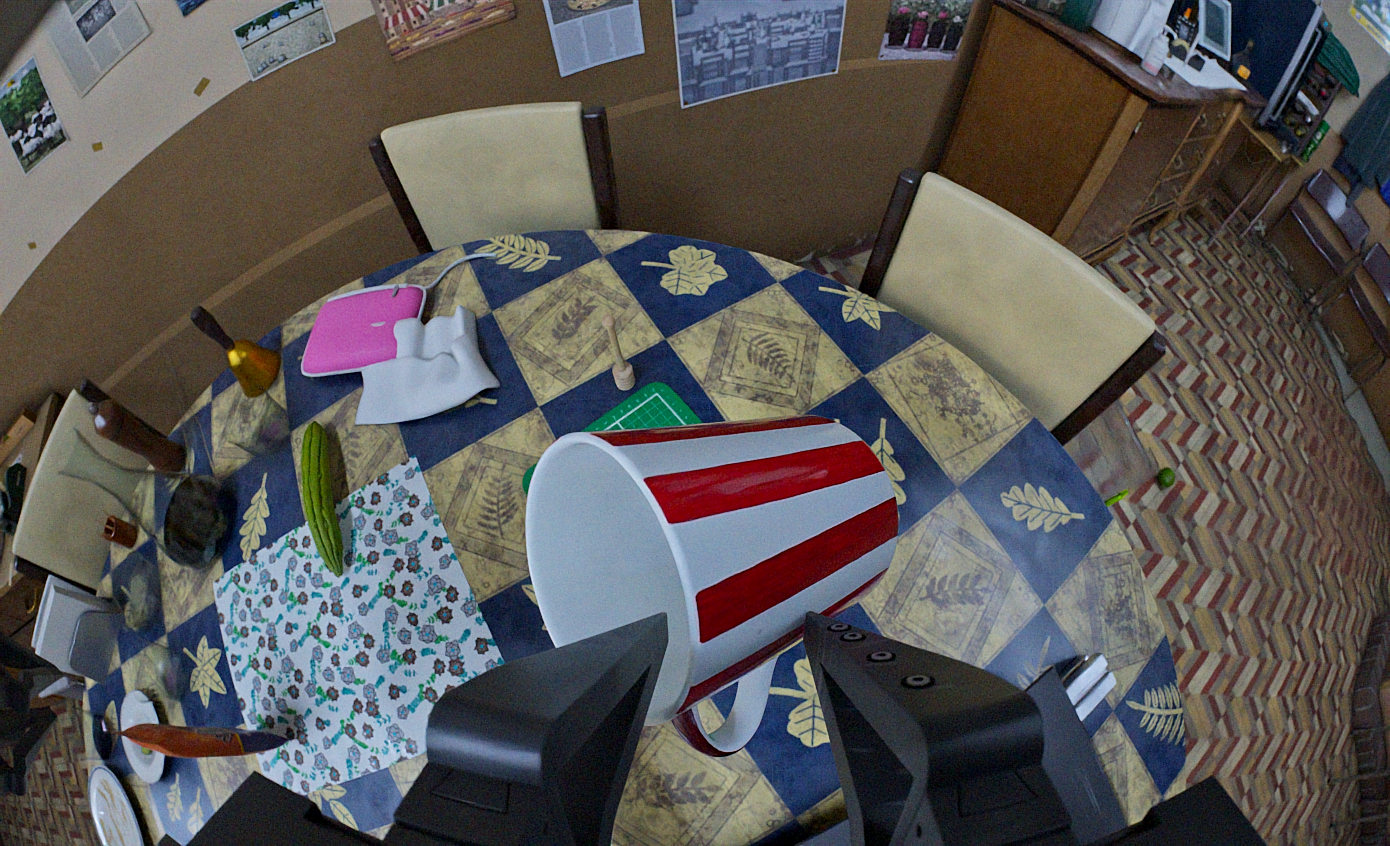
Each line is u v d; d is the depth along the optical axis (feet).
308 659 1.279
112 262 1.644
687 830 1.092
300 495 1.564
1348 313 4.347
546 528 0.521
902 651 0.291
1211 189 6.208
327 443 1.625
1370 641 2.186
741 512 0.385
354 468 1.617
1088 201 3.290
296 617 1.344
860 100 3.652
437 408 1.661
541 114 1.770
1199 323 4.990
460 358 1.706
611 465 0.532
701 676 0.335
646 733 1.232
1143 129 2.590
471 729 0.197
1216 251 5.816
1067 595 1.344
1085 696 1.080
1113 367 1.407
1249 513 3.653
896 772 0.269
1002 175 3.975
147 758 0.932
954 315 1.804
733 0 2.533
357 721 1.197
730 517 0.375
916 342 1.820
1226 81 3.080
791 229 4.731
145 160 1.440
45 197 1.027
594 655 0.307
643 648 0.360
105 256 1.582
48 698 2.044
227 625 1.300
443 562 1.461
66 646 0.874
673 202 3.820
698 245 2.064
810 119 3.645
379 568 1.445
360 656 1.301
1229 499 3.772
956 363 1.774
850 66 3.308
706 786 1.155
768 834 1.078
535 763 0.189
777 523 0.403
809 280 1.965
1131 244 5.674
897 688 0.234
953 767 0.173
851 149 4.118
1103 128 2.749
